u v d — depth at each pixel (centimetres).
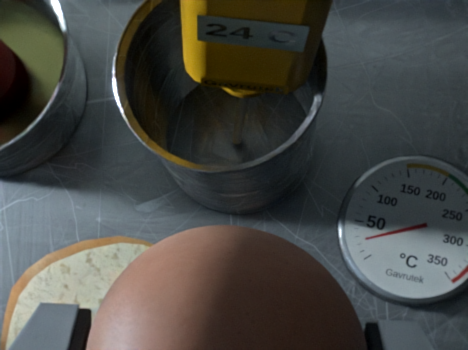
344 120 44.6
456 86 44.5
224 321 12.7
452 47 44.9
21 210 45.0
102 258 41.2
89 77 45.9
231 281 13.1
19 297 41.2
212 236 14.1
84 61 46.1
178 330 12.8
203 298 13.0
